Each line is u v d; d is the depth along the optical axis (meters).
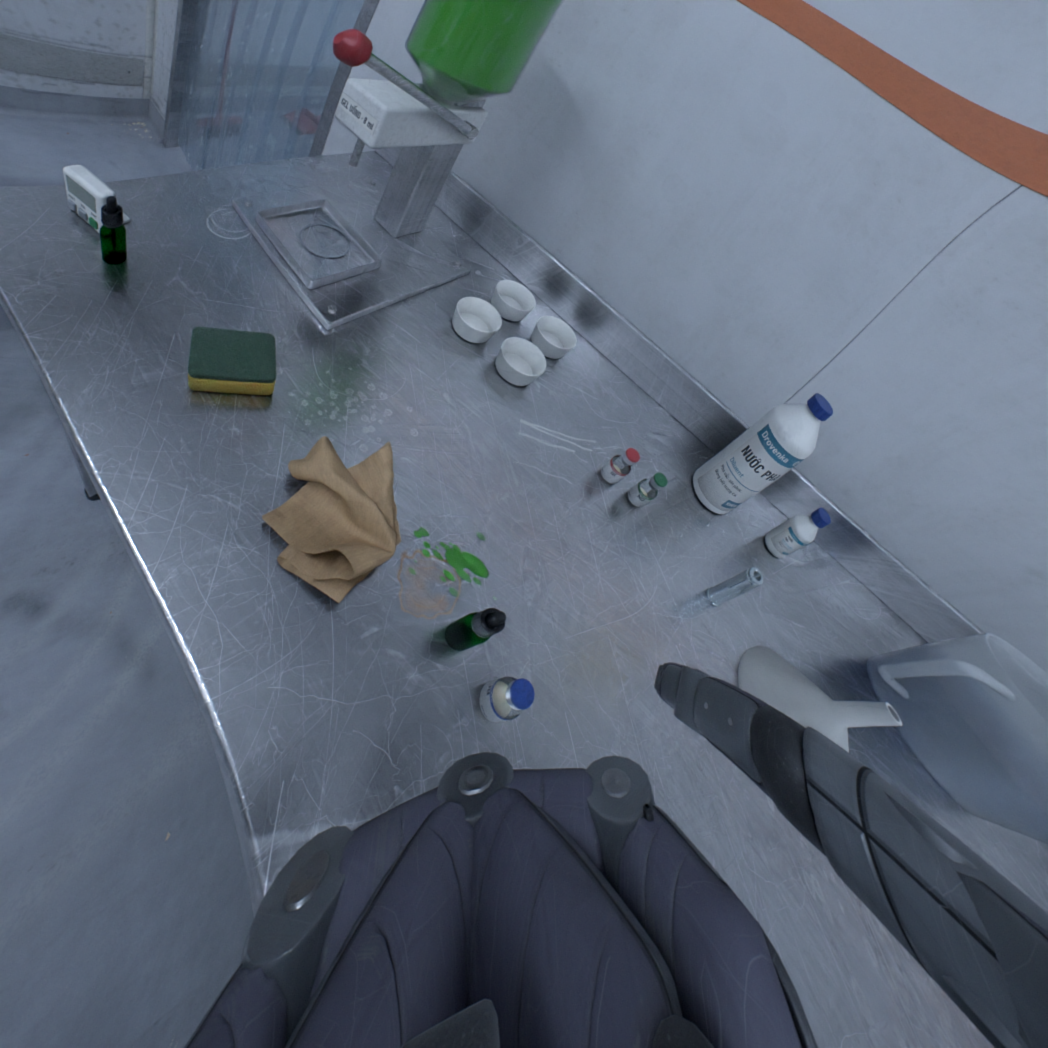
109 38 1.636
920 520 0.647
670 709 0.380
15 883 0.624
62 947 0.615
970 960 0.102
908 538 0.663
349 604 0.340
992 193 0.512
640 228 0.814
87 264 0.440
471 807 0.099
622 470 0.607
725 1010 0.076
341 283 0.629
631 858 0.090
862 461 0.682
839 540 0.653
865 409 0.665
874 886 0.110
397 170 0.725
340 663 0.301
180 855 0.661
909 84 0.531
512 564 0.445
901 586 0.616
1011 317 0.531
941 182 0.540
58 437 0.918
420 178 0.706
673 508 0.608
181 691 0.741
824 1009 0.316
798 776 0.121
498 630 0.316
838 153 0.610
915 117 0.537
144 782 0.680
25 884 0.625
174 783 0.688
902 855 0.109
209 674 0.266
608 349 0.811
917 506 0.645
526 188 0.913
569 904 0.081
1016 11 0.469
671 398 0.769
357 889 0.091
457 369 0.632
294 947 0.086
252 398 0.446
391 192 0.743
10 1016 0.593
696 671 0.163
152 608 0.793
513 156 0.911
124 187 0.550
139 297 0.450
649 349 0.770
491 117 0.914
